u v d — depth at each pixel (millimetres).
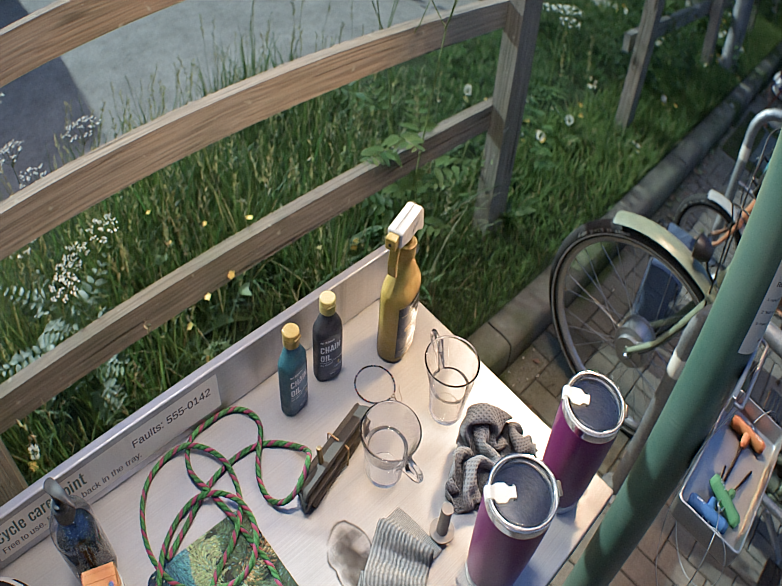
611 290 2466
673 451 967
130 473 789
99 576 578
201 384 822
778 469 1507
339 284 960
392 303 904
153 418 777
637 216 1571
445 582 749
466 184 2677
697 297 1471
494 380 973
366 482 837
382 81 3118
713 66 4009
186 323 1942
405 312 919
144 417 764
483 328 2124
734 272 781
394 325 927
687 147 3169
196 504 774
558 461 762
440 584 746
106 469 746
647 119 3283
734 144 3519
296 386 861
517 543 627
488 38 3658
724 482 928
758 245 722
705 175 3197
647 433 1631
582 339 2271
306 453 819
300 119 2546
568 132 3023
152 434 789
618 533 1148
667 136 3185
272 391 921
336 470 836
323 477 807
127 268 1877
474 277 2276
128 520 749
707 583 1619
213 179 2228
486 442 847
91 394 1746
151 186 2279
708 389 868
